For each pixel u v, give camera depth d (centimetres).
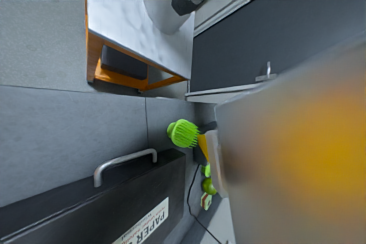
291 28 73.0
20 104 10.6
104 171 16.3
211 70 121.1
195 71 138.1
